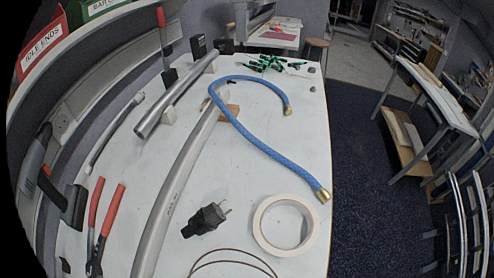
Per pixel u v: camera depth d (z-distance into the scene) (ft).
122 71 1.196
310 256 0.675
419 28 6.969
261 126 1.267
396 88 8.157
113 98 1.270
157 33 1.524
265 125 1.275
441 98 2.389
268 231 0.768
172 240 0.673
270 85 1.586
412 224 3.033
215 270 0.602
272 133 1.224
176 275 0.541
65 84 0.568
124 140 1.097
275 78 1.764
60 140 0.529
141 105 1.417
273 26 4.190
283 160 1.015
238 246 0.704
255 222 0.724
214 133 1.200
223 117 1.238
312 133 1.241
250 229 0.771
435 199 3.096
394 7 10.265
